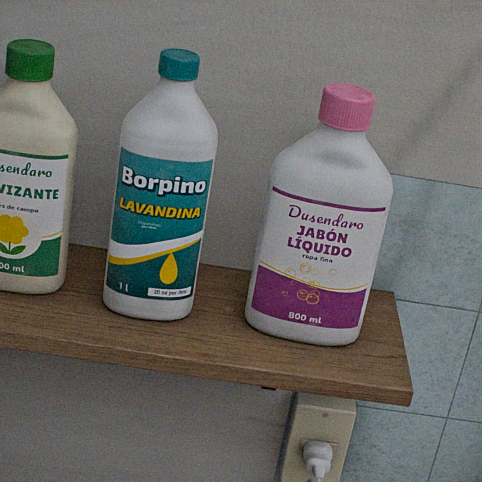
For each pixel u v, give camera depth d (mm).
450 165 1126
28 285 1055
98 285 1103
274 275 1034
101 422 1288
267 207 1018
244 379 1016
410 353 1230
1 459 1320
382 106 1099
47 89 989
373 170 989
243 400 1268
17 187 1007
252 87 1094
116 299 1047
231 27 1066
